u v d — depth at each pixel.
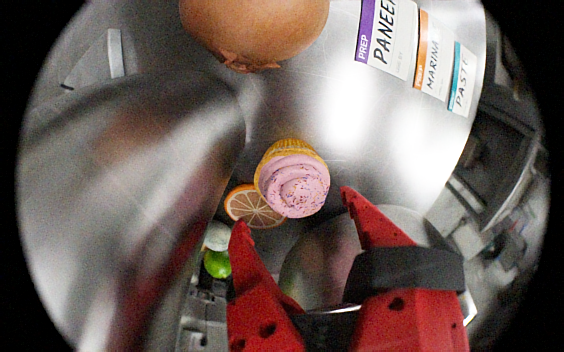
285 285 0.125
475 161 0.566
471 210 0.528
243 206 0.174
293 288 0.112
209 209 0.064
